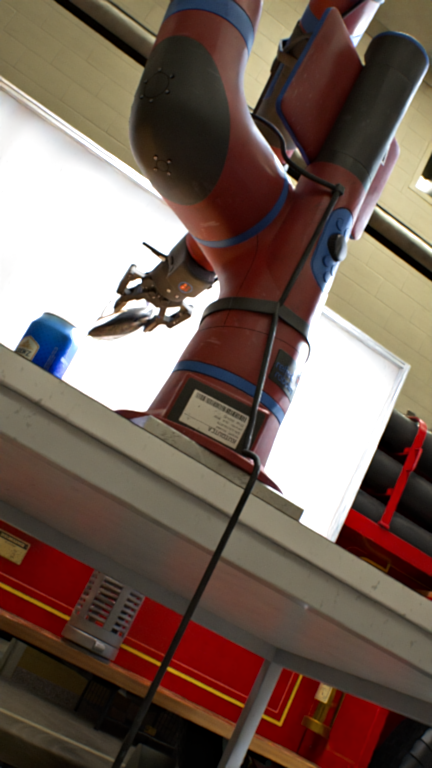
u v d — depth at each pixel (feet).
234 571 3.977
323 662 6.448
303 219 3.249
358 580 2.896
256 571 2.780
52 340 3.344
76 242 7.111
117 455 2.628
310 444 7.816
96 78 21.860
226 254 3.338
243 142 3.048
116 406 7.087
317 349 7.959
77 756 13.711
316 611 2.901
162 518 2.666
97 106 21.786
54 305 6.982
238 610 5.744
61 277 7.032
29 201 6.985
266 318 3.055
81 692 20.015
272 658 7.248
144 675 8.926
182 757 13.413
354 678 6.208
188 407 2.876
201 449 2.752
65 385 2.550
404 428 9.791
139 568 6.352
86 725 18.204
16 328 6.818
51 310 6.968
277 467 7.669
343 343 8.088
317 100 3.342
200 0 3.102
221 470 2.773
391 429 9.733
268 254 3.236
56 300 6.994
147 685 7.860
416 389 24.814
